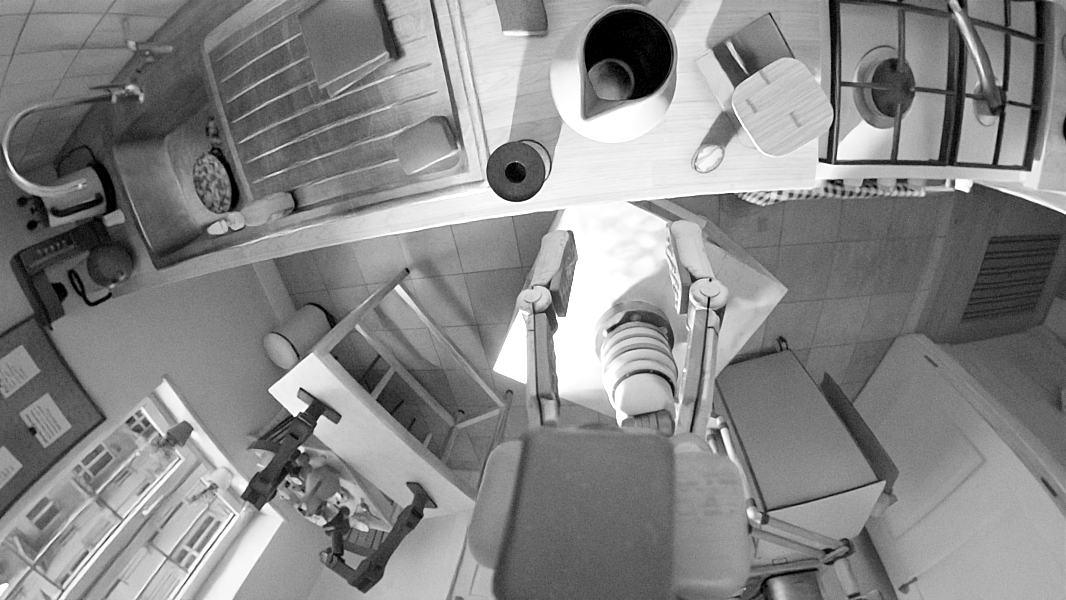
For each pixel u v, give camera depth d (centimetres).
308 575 172.2
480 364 193.1
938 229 110.6
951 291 121.4
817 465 96.3
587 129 38.5
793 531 48.8
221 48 48.1
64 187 39.5
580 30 32.2
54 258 60.6
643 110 34.0
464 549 193.7
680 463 5.9
